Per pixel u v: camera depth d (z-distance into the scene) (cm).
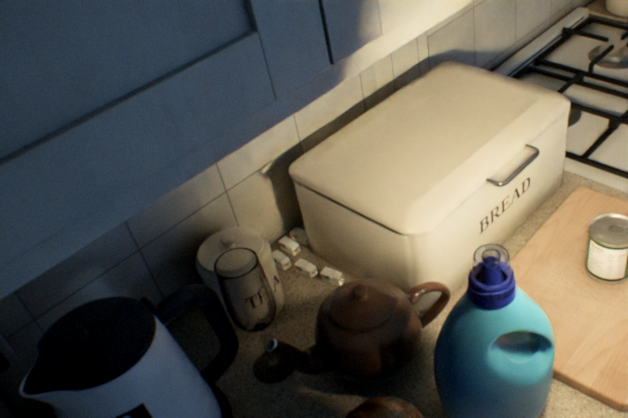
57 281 86.0
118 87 49.8
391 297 87.4
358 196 94.6
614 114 137.5
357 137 105.2
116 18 47.7
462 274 102.7
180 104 53.6
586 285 99.0
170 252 98.5
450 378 75.9
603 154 127.7
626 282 98.8
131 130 51.1
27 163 45.9
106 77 48.8
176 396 75.8
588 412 85.7
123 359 69.8
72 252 53.3
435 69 119.9
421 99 112.1
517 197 107.5
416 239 90.4
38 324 86.2
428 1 73.1
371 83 119.5
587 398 87.2
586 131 133.8
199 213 100.0
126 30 48.7
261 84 59.3
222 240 94.5
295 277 108.3
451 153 99.9
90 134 48.6
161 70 52.0
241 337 99.7
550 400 87.4
